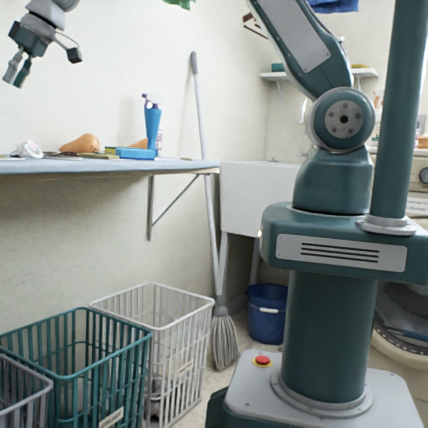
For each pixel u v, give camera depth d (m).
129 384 1.188
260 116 2.398
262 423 0.791
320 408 0.803
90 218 1.439
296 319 0.821
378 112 1.548
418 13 0.591
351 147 0.762
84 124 1.364
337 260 0.661
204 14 1.825
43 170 0.846
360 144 0.763
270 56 2.402
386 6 2.077
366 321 0.794
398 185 0.630
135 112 1.552
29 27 0.807
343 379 0.796
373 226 0.636
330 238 0.659
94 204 1.445
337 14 2.205
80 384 1.498
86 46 1.330
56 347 1.343
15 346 1.261
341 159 0.767
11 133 1.160
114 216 1.533
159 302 1.832
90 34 1.336
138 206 1.635
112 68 1.431
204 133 1.798
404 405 0.842
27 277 1.263
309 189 0.778
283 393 0.848
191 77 1.807
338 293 0.768
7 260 1.201
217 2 1.894
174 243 1.866
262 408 0.807
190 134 1.857
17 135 1.175
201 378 1.551
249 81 2.236
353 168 0.749
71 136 1.328
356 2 1.809
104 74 1.405
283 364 0.871
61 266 1.363
